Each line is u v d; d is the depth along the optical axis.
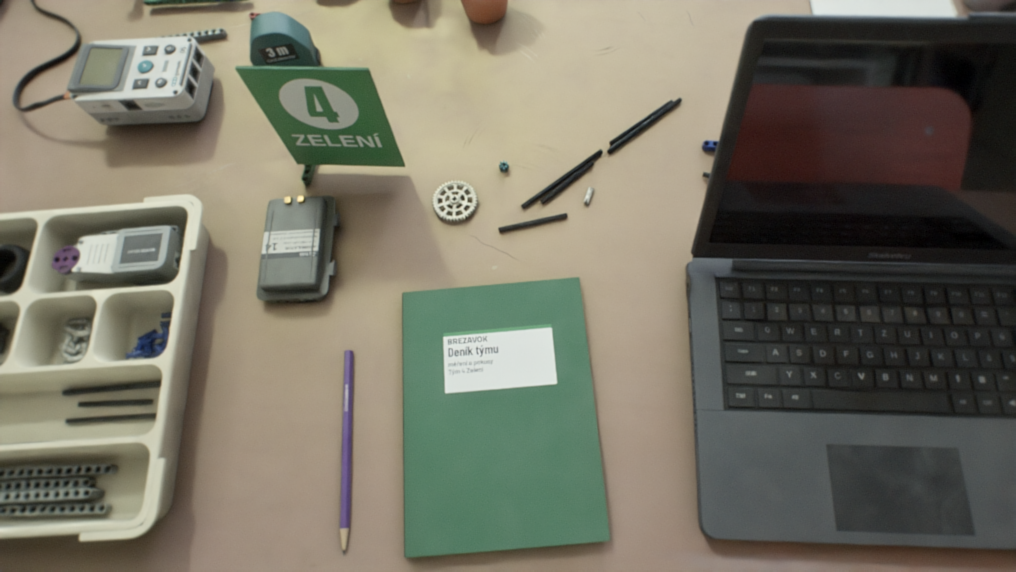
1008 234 0.475
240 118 0.617
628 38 0.634
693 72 0.614
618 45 0.631
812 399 0.477
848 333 0.496
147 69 0.577
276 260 0.529
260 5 0.673
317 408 0.503
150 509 0.441
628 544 0.455
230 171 0.593
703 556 0.450
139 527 0.436
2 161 0.610
